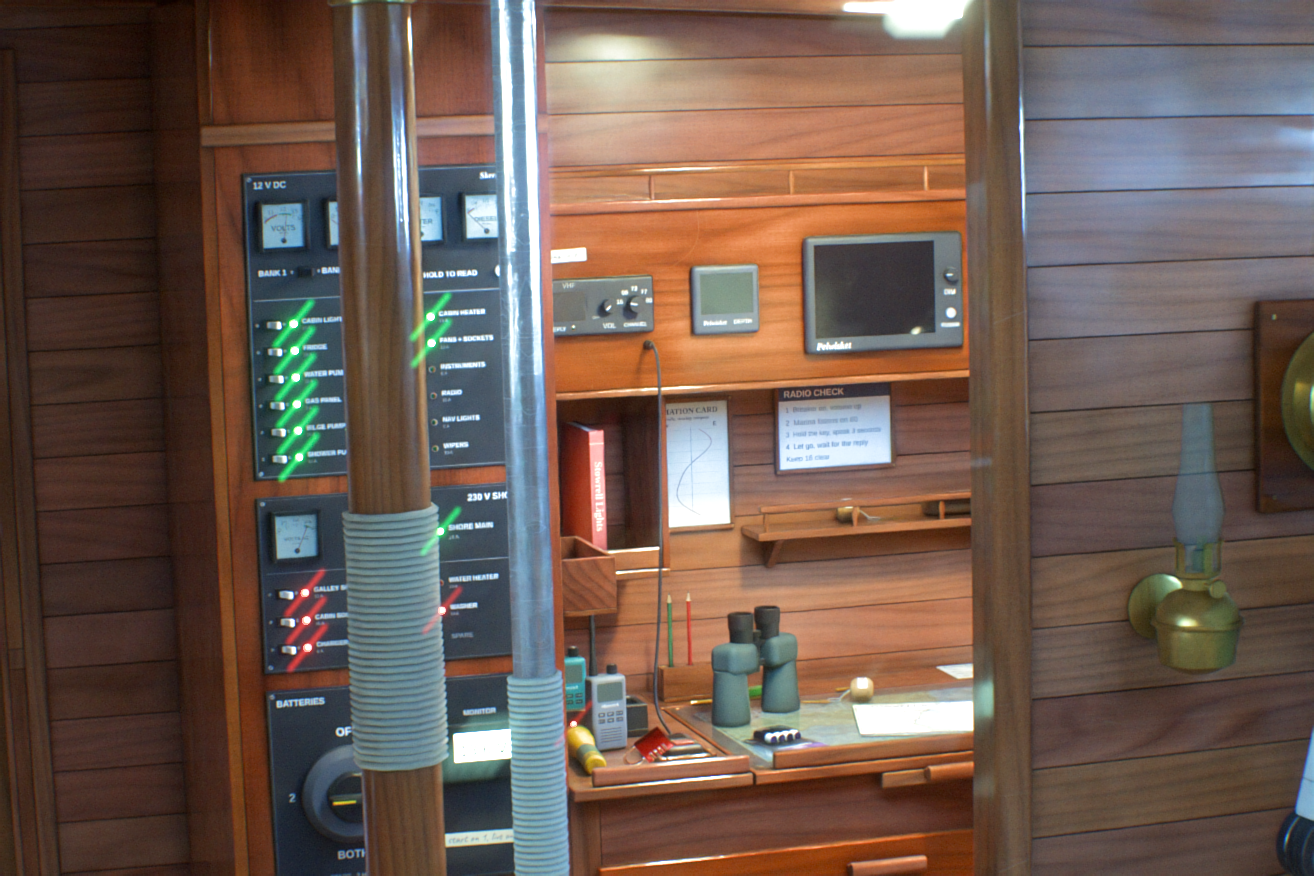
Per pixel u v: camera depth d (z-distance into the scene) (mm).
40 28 4715
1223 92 3560
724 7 4183
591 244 4743
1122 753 3627
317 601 4312
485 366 4341
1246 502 3634
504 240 2655
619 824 4486
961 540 5257
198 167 4212
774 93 5063
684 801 4511
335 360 4277
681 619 5128
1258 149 3582
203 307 4245
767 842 4557
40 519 4799
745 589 5154
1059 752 3602
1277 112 3584
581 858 4476
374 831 3378
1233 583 3642
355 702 3372
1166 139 3546
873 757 4563
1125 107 3526
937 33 5132
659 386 4739
